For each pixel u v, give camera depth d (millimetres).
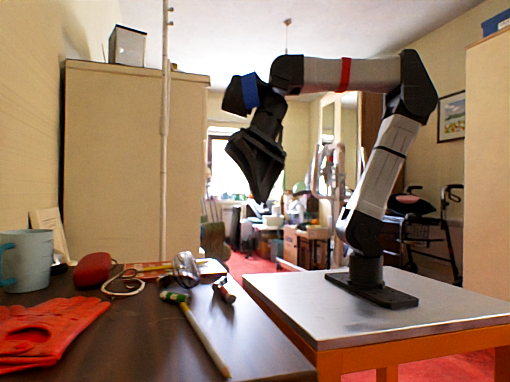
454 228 2726
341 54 3605
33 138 853
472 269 2099
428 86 582
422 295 598
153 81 1154
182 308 445
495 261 1960
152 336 370
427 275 3067
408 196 2765
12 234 507
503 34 1936
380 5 2665
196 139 1198
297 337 464
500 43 1952
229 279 619
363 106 3225
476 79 2093
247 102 601
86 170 1093
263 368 306
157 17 2893
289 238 3431
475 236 2083
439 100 2972
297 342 463
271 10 2758
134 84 1136
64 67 1133
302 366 311
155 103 1156
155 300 493
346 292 609
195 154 1197
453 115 2836
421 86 582
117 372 295
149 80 1150
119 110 1122
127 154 1130
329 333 428
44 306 424
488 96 2016
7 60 696
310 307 525
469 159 2131
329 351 414
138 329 388
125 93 1128
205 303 483
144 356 325
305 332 437
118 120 1122
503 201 1920
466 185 2148
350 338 423
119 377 287
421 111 582
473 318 490
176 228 1178
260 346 350
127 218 1131
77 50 1316
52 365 305
